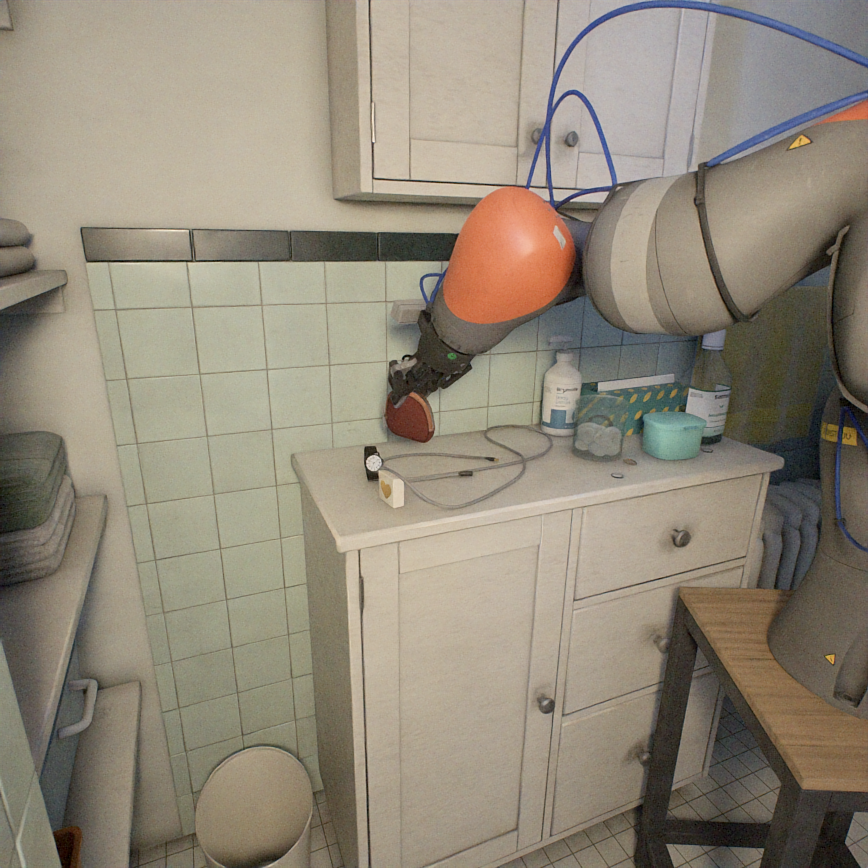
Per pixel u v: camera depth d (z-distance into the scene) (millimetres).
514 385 1226
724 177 438
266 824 1171
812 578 786
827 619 747
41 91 799
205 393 992
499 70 865
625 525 968
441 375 826
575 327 1241
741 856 1215
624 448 1098
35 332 878
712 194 438
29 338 877
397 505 842
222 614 1125
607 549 968
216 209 922
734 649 831
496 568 897
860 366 368
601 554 967
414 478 940
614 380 1261
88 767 914
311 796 1034
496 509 843
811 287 1365
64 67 800
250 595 1137
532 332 1205
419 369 796
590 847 1230
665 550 1025
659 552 1020
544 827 1131
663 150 1012
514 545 889
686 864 1198
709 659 869
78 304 889
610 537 963
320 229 991
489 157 892
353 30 784
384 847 975
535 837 1128
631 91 956
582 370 1282
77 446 946
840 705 723
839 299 383
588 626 1007
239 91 887
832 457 726
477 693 961
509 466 1004
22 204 827
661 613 1072
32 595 697
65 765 839
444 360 760
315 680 1191
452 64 837
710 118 1223
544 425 1171
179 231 904
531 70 877
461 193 892
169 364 957
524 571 921
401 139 834
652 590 1047
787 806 662
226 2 848
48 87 800
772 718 711
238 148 909
